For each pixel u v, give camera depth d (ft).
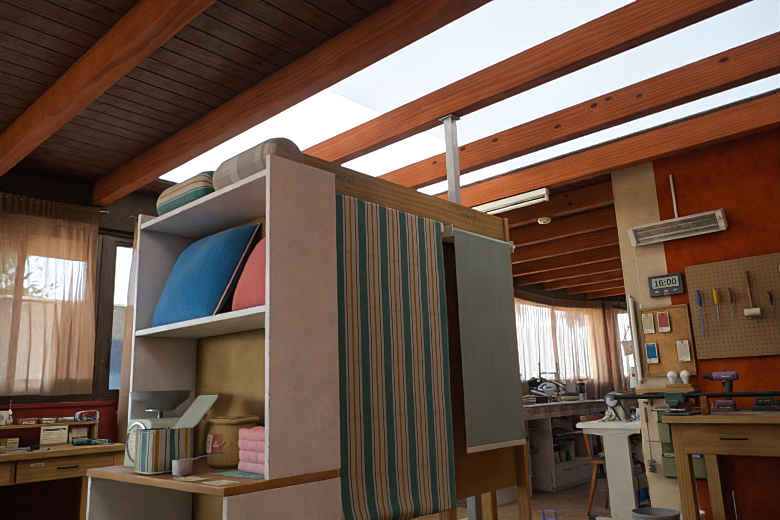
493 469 9.437
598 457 17.333
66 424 12.704
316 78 9.092
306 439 5.443
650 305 13.721
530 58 9.393
